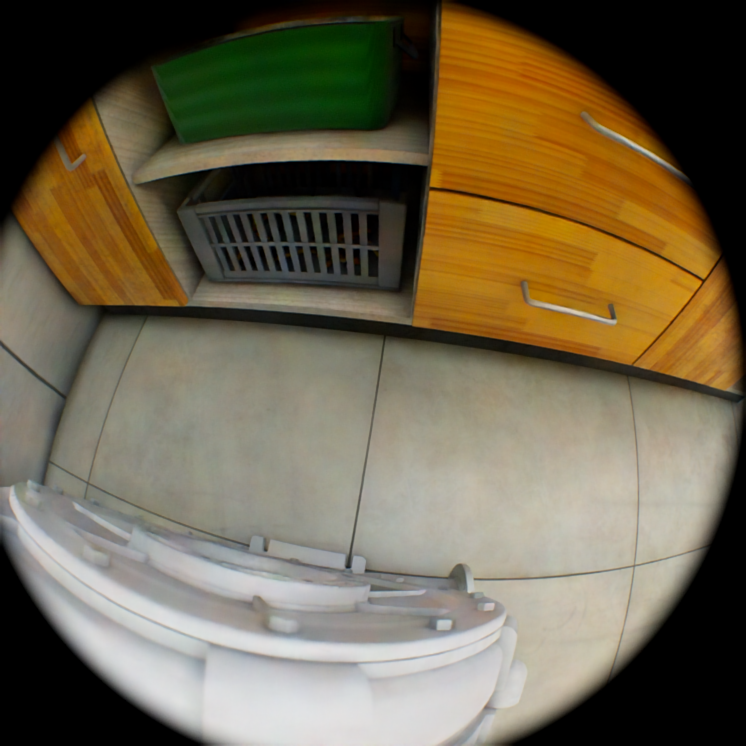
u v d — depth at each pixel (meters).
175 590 0.109
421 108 0.419
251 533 0.567
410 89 0.474
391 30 0.239
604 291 0.419
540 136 0.255
